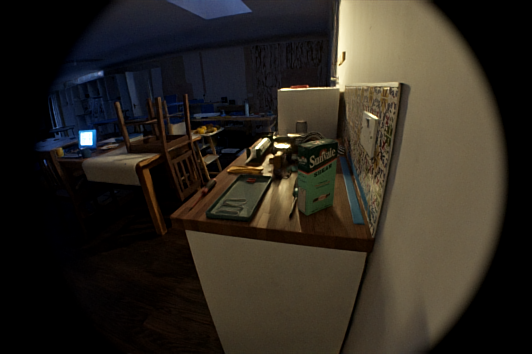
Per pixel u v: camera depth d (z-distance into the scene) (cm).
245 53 534.2
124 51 454.3
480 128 13.7
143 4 221.0
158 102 153.3
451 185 17.8
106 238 183.4
